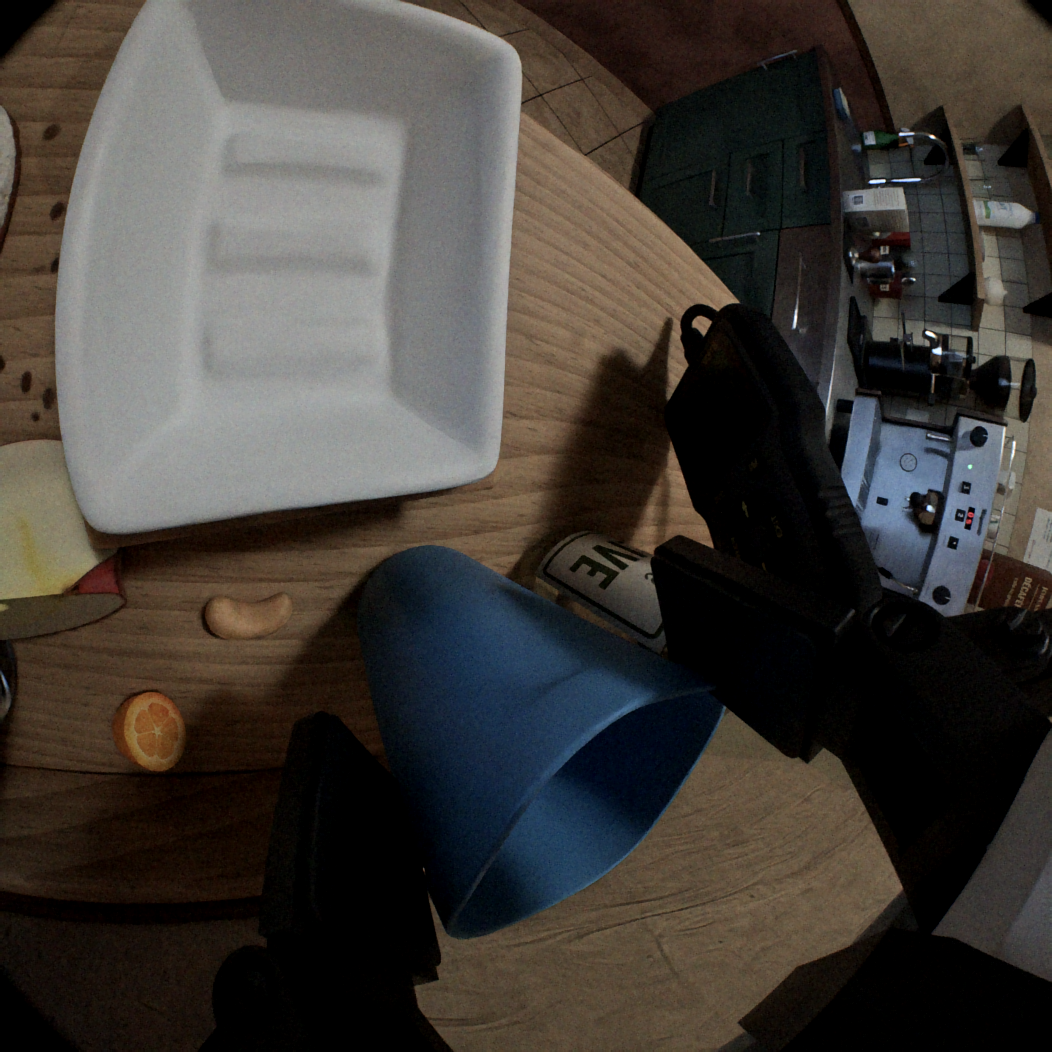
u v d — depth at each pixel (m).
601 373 0.157
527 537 0.157
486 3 0.637
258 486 0.055
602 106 1.061
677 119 1.027
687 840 0.135
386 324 0.083
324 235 0.065
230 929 0.053
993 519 0.544
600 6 0.618
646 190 1.161
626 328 0.159
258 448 0.061
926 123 0.532
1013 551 0.622
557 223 0.124
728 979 0.066
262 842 0.079
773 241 0.799
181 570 0.082
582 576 0.132
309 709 0.117
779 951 0.073
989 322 0.636
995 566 0.550
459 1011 0.054
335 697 0.122
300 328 0.070
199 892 0.053
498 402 0.079
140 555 0.073
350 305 0.077
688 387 0.159
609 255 0.142
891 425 0.772
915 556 0.712
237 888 0.061
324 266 0.069
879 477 0.802
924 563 0.670
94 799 0.055
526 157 0.107
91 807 0.051
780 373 0.107
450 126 0.062
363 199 0.068
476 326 0.073
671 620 0.074
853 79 0.551
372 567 0.121
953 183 0.596
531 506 0.154
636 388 0.173
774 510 0.114
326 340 0.074
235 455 0.058
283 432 0.067
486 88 0.054
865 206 0.583
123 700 0.072
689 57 0.766
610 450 0.173
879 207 0.555
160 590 0.079
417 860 0.051
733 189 0.877
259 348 0.065
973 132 0.417
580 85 0.974
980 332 0.669
